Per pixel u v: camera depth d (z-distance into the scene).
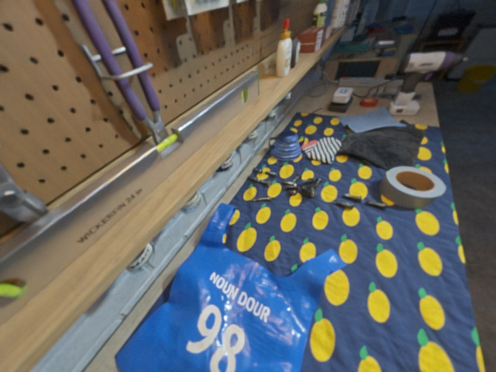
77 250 0.203
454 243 0.388
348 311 0.339
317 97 0.992
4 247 0.163
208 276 0.399
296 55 0.539
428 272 0.360
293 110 0.933
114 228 0.229
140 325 0.379
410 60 0.633
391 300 0.340
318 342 0.317
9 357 0.150
